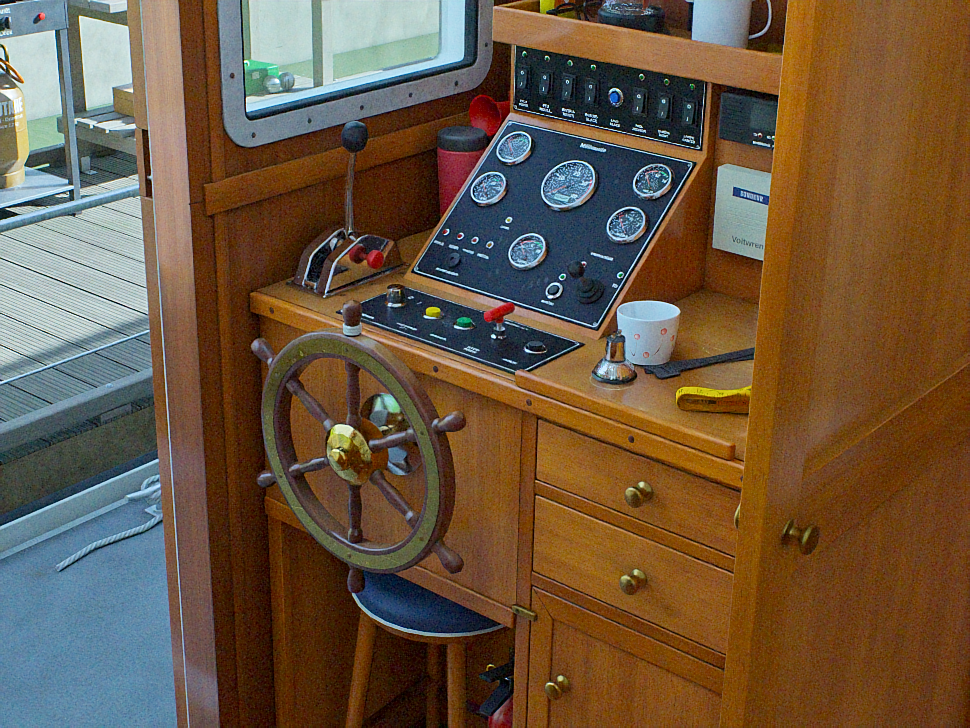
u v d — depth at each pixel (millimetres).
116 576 3370
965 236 1781
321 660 2645
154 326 2338
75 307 4809
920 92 1580
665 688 2030
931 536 1963
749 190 2216
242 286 2295
